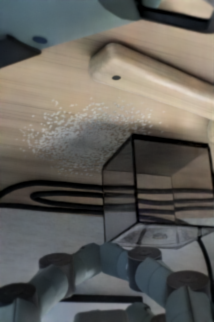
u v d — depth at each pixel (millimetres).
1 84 351
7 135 424
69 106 383
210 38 312
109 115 399
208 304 191
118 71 308
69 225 634
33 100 373
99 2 148
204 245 665
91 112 393
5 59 201
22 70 336
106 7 150
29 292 200
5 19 177
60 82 352
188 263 688
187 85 337
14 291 201
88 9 152
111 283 629
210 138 411
